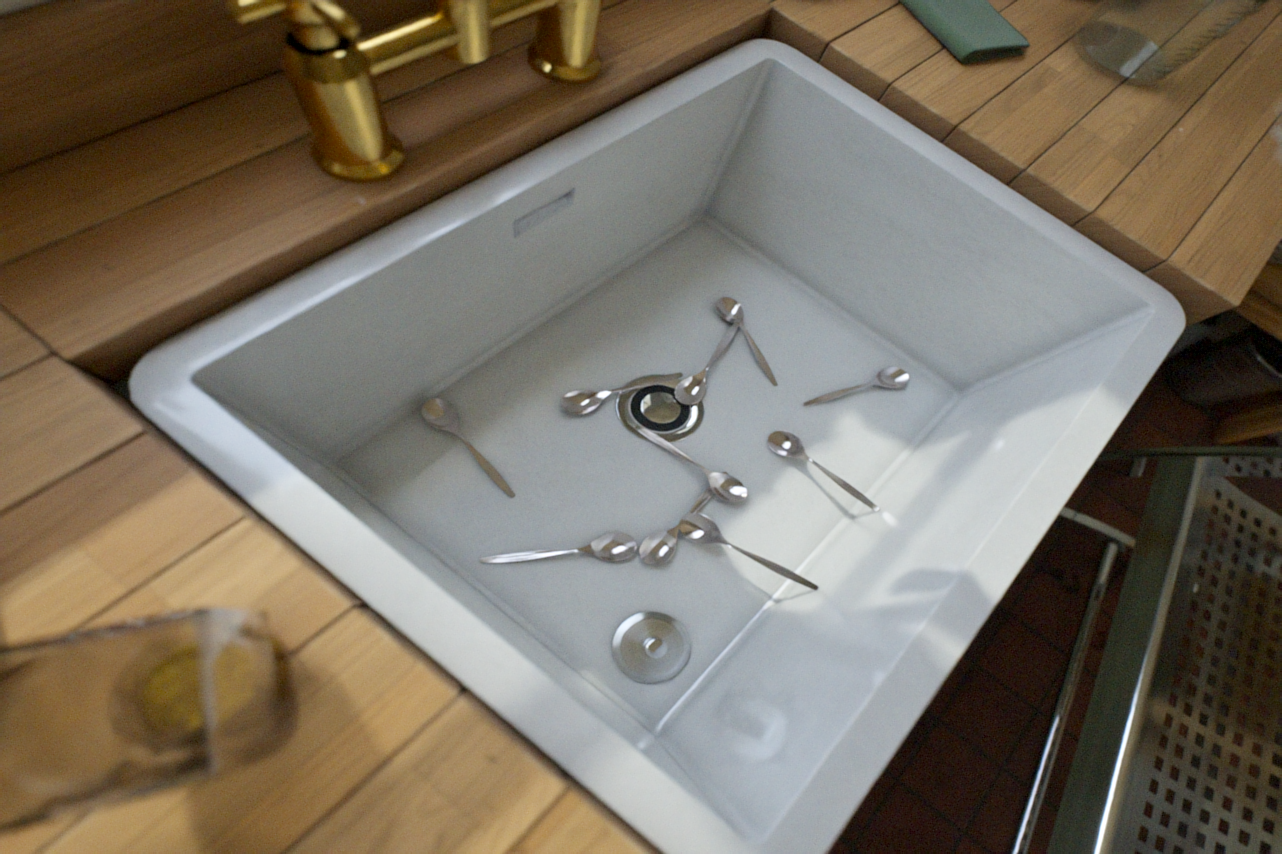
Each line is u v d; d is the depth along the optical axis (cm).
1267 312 128.1
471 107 40.1
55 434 27.6
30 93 30.1
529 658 30.8
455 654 28.7
